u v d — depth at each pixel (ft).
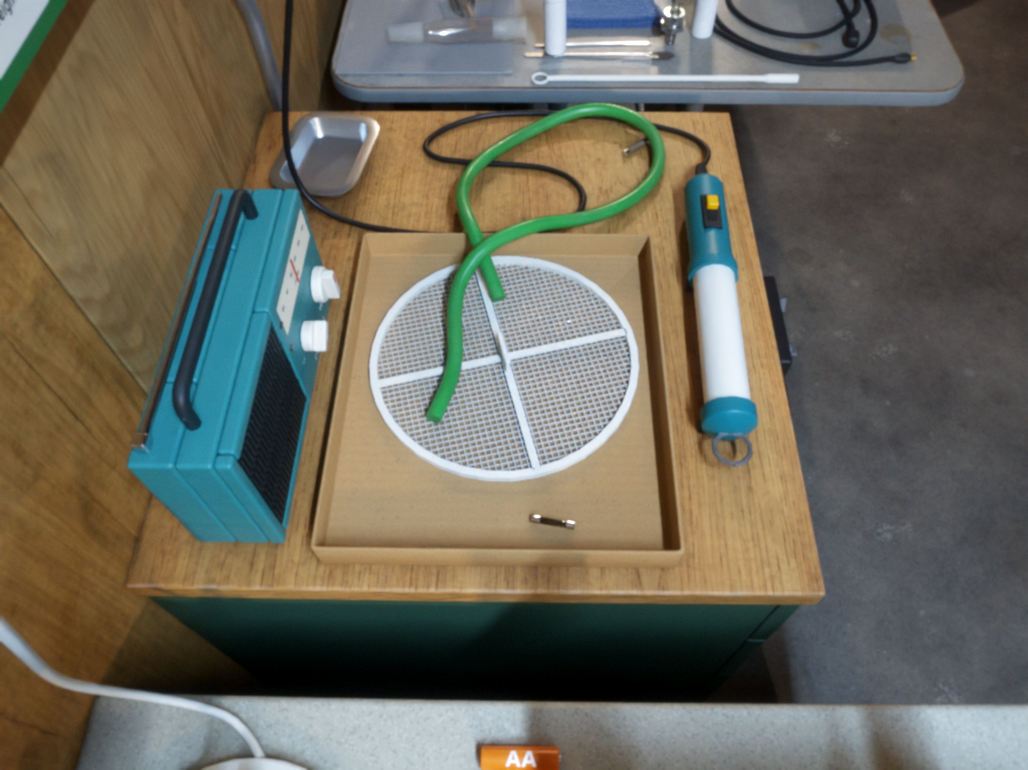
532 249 2.322
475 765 1.611
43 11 1.356
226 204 1.912
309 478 1.959
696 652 2.293
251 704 1.679
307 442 2.015
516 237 2.217
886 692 4.031
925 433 4.866
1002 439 4.837
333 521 1.885
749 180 6.107
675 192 2.499
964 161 6.216
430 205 2.476
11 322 1.419
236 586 1.810
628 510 1.894
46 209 1.519
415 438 1.991
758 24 3.096
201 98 2.231
